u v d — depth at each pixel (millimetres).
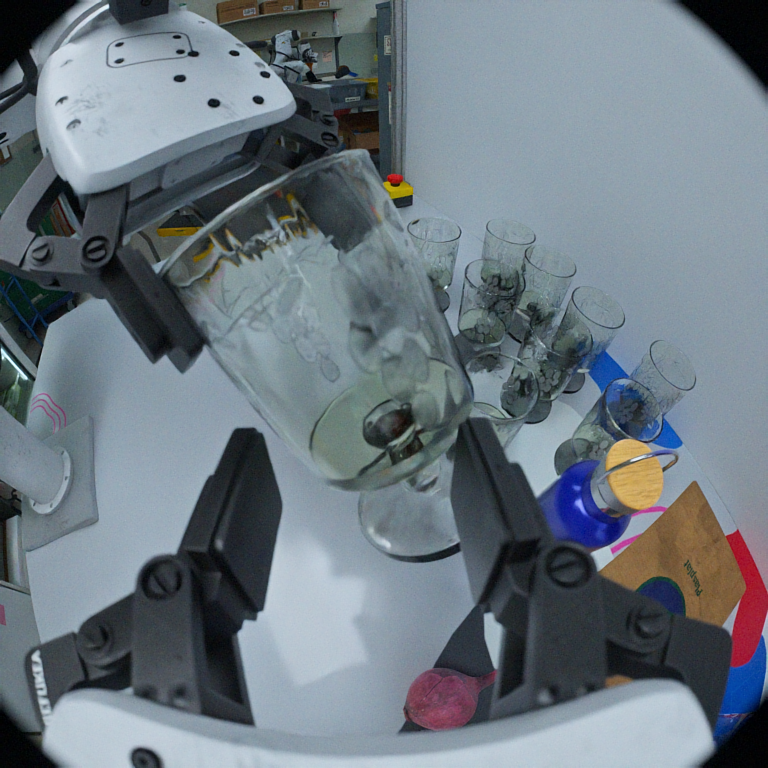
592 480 189
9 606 528
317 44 2275
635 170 338
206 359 554
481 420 85
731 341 308
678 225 321
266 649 314
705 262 306
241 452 77
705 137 208
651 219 358
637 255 411
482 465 73
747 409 305
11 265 61
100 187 71
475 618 334
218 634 56
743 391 307
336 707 276
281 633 326
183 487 426
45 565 331
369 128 1810
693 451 422
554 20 264
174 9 68
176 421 486
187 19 73
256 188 1292
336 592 356
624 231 412
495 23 351
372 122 1834
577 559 54
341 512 412
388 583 362
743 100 117
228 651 57
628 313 474
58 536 358
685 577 318
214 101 86
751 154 158
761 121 112
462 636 323
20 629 518
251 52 96
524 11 289
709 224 274
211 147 102
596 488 182
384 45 1004
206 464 447
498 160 570
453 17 404
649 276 407
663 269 378
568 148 420
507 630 60
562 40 285
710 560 322
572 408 487
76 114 56
